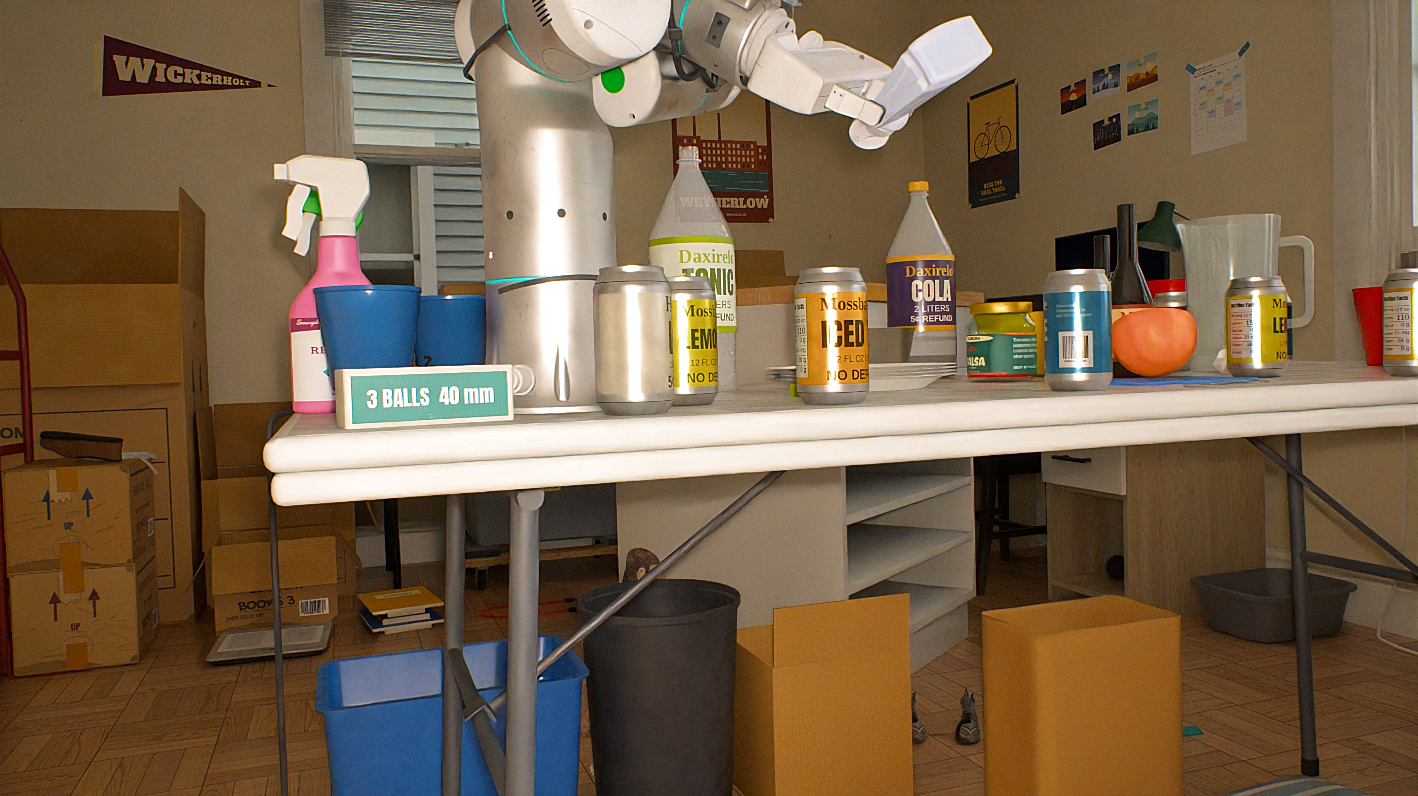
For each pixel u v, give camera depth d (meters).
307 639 2.890
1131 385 1.144
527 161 0.924
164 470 3.197
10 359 2.878
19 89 3.605
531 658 0.868
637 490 2.462
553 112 0.934
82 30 3.666
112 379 3.090
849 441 0.861
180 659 2.815
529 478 0.769
